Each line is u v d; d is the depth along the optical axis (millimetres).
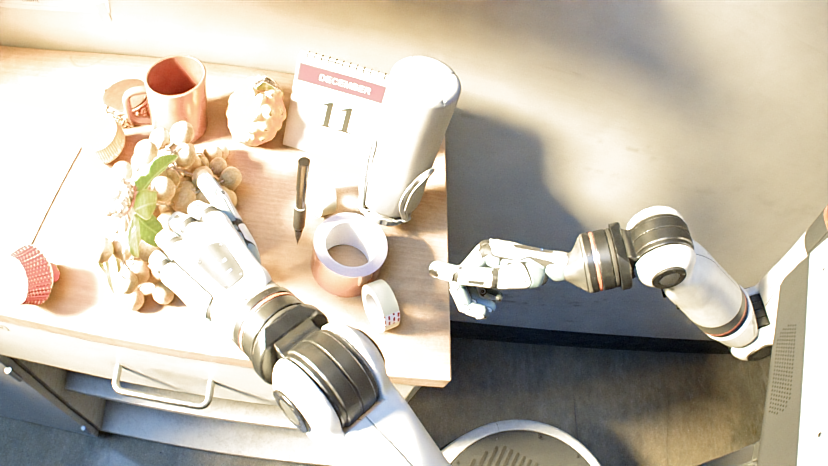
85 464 1156
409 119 519
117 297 556
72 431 1107
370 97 673
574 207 1106
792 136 899
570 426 1585
